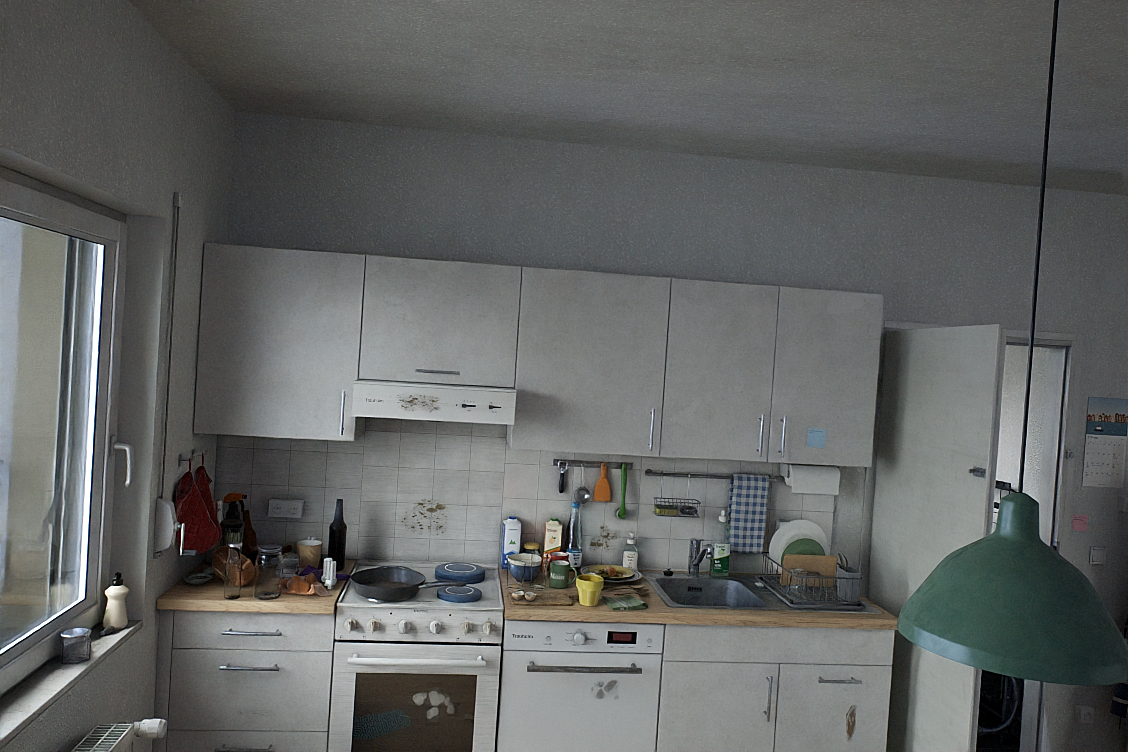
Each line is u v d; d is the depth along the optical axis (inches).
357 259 125.98
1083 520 155.05
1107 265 154.37
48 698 84.31
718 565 142.23
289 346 125.15
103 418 103.48
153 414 108.19
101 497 103.82
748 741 123.95
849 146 133.24
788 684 124.45
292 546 138.37
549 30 93.26
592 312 130.34
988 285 151.76
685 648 122.48
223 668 113.99
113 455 104.86
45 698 84.26
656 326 131.57
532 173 141.72
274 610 114.72
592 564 144.28
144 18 97.15
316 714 117.28
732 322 132.98
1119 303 154.84
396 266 126.67
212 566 121.94
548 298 129.49
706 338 132.55
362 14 92.13
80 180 83.88
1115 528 155.88
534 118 128.83
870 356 135.79
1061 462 154.07
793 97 110.91
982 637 46.09
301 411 125.58
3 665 83.21
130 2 92.97
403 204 139.37
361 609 117.17
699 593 141.08
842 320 135.09
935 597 49.55
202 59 110.94
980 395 115.47
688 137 134.05
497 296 128.54
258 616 116.03
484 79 111.70
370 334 126.47
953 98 107.23
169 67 105.87
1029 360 49.94
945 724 119.21
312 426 125.82
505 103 121.96
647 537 145.28
